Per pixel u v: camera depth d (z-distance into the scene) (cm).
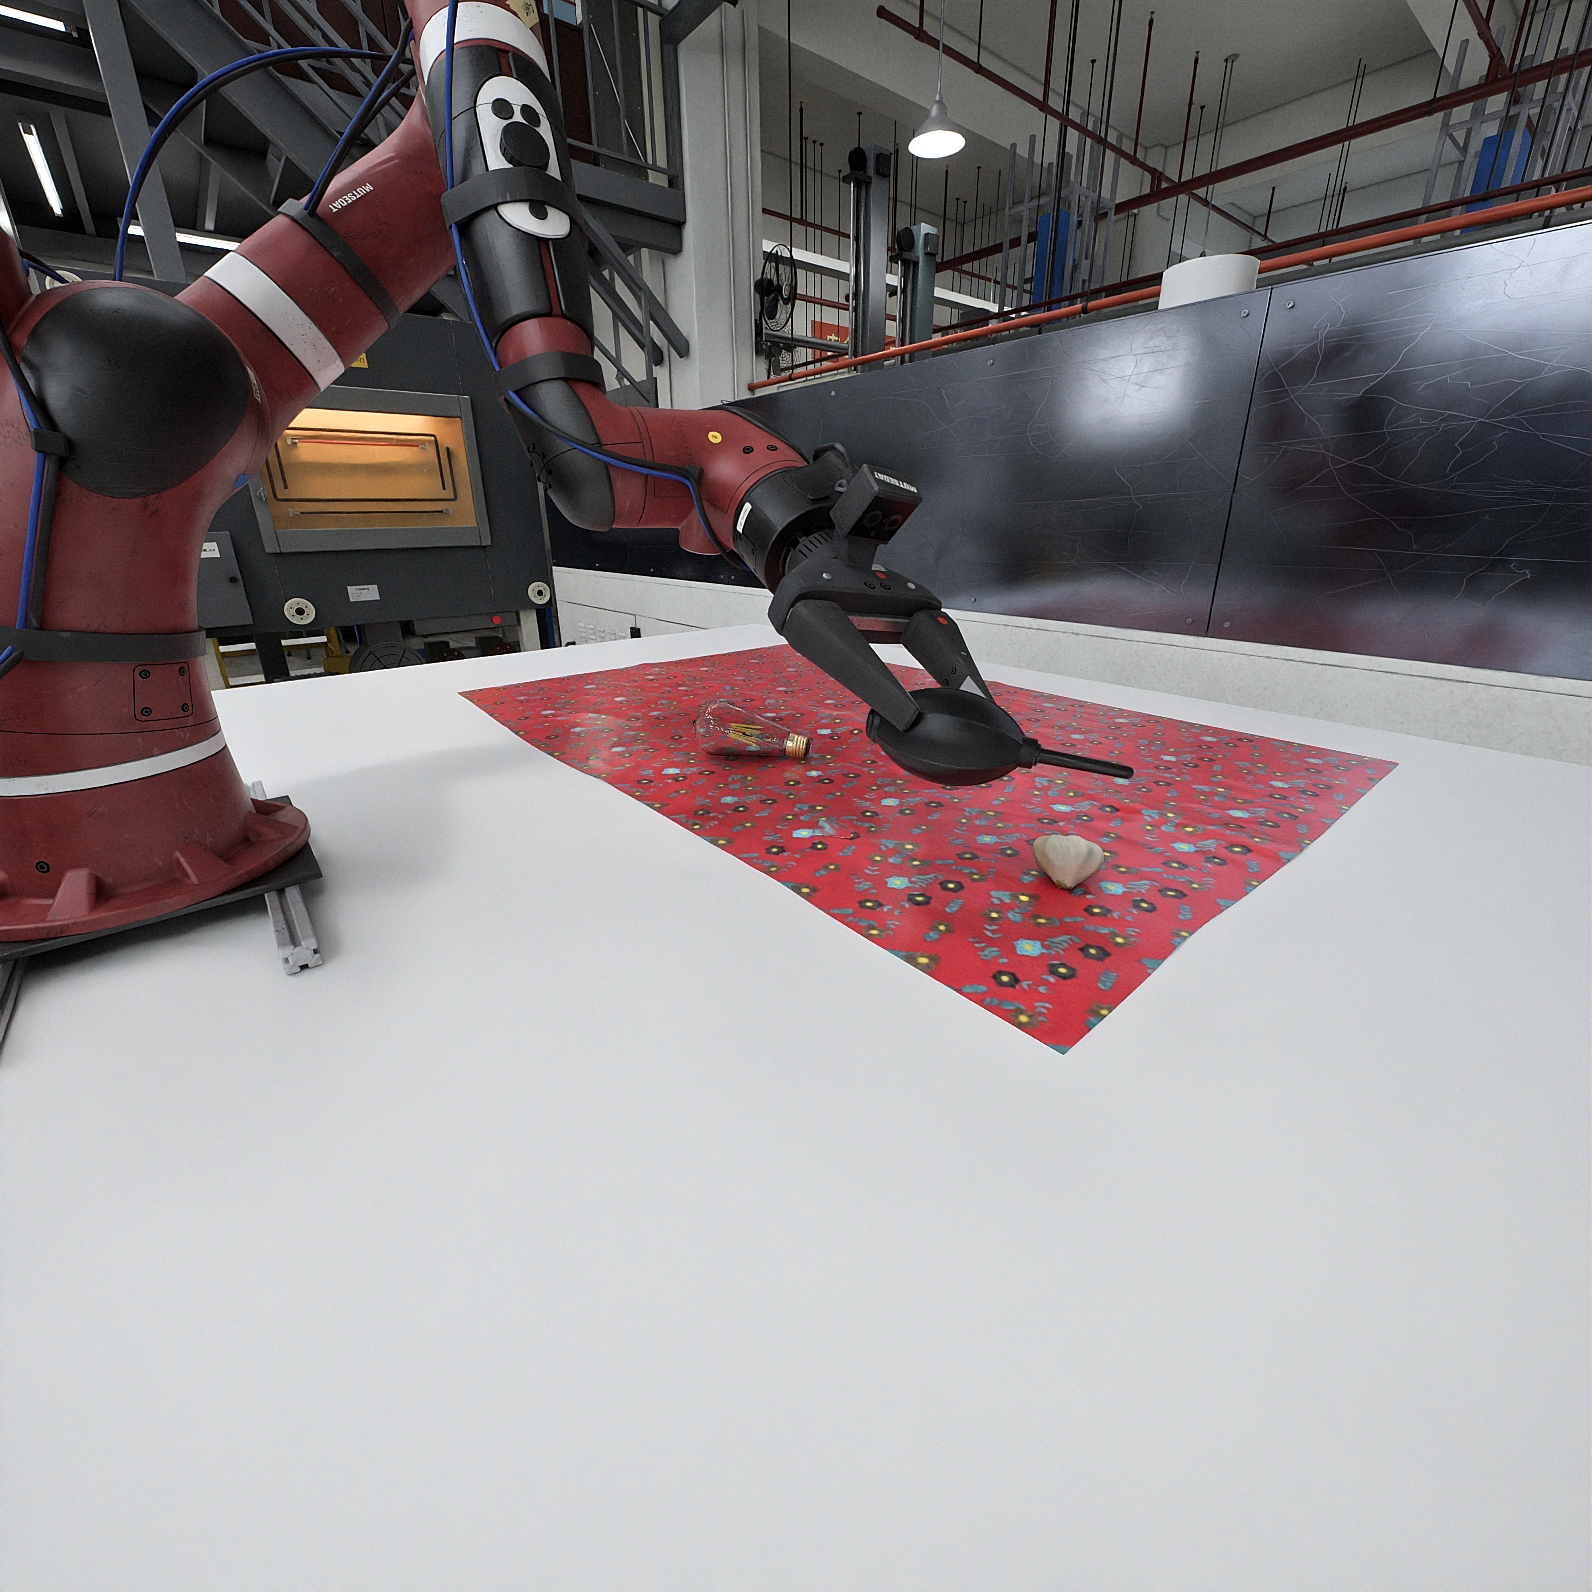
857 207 437.6
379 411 277.3
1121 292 805.4
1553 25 546.4
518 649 351.3
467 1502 20.0
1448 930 46.8
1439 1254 26.3
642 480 50.9
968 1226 27.7
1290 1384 22.4
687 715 99.9
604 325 711.4
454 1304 25.1
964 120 604.9
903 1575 18.5
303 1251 27.0
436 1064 36.4
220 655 325.5
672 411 52.8
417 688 118.8
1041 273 636.0
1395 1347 23.4
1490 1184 29.0
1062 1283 25.6
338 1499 20.0
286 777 77.9
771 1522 19.5
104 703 43.5
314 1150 31.4
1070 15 558.1
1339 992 40.9
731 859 57.9
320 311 59.9
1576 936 45.9
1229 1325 24.1
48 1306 25.1
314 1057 36.9
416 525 309.1
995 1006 40.0
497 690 116.2
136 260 488.6
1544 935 46.0
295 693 116.5
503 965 44.4
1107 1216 28.0
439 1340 24.0
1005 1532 19.3
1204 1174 29.7
